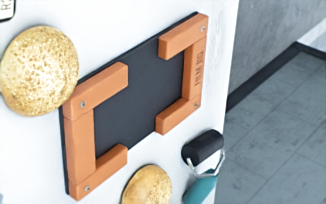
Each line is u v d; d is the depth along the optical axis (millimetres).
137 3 557
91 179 579
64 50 452
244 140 2572
